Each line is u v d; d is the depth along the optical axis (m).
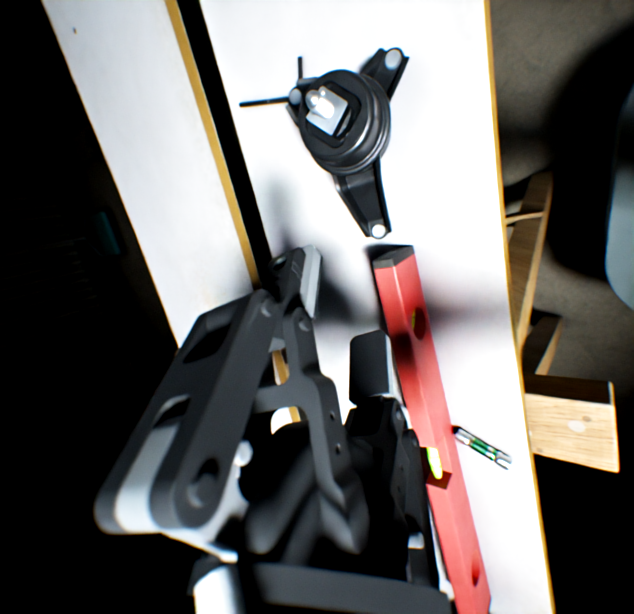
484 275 0.316
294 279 0.128
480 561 0.423
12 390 2.134
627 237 0.590
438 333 0.362
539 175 0.853
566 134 0.819
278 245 0.455
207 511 0.066
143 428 0.080
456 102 0.285
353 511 0.093
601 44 0.745
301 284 0.131
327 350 0.468
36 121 2.221
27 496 2.259
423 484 0.160
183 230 0.570
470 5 0.262
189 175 0.513
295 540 0.084
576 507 1.106
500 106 0.871
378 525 0.110
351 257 0.394
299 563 0.083
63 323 2.276
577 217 0.857
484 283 0.319
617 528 1.057
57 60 1.963
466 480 0.406
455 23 0.270
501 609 0.442
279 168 0.411
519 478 0.366
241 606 0.067
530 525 0.378
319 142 0.256
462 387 0.368
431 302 0.355
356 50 0.317
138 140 0.555
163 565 2.810
